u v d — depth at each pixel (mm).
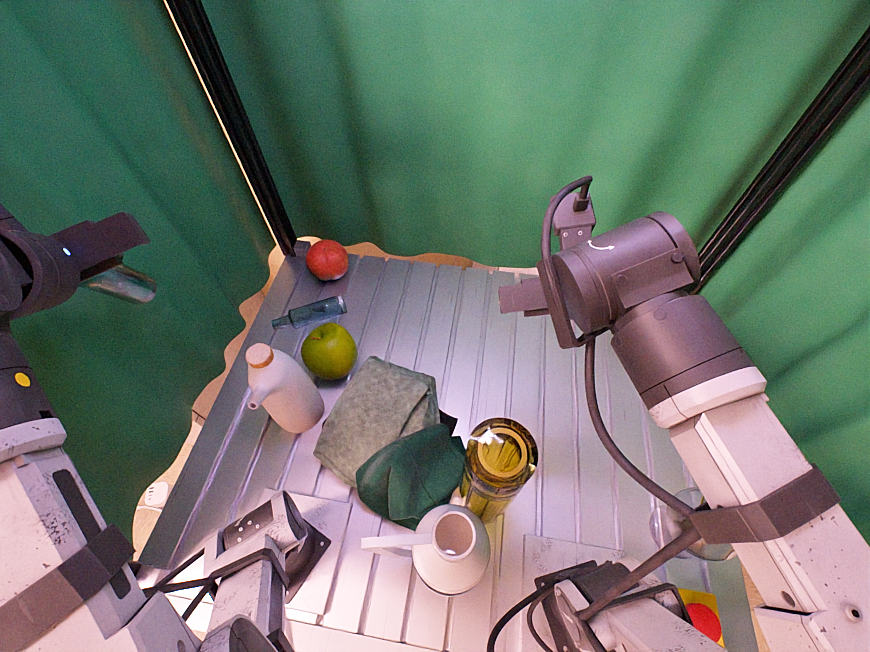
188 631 211
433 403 669
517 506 616
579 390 719
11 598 168
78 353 473
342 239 897
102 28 452
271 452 665
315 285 854
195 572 574
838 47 486
